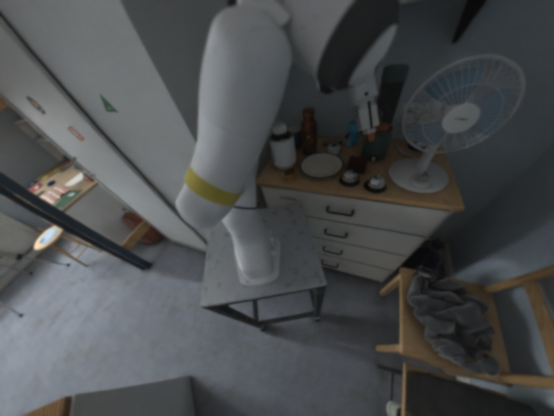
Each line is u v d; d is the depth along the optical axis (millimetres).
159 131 606
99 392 613
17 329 1548
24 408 1110
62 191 1610
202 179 307
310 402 951
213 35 161
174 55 417
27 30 444
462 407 506
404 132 548
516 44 501
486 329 631
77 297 1674
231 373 1102
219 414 980
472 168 853
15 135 1857
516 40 495
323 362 1058
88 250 2080
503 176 821
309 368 1052
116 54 424
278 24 166
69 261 2021
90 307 1578
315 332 1168
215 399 1029
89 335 1408
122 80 484
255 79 176
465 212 1060
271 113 223
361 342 1085
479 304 687
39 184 1864
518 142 696
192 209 324
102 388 1146
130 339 1339
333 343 1111
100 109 620
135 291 1607
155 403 803
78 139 816
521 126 653
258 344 1182
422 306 718
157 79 406
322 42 172
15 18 423
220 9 509
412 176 639
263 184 833
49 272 1967
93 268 1880
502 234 834
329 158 838
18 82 618
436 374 645
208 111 215
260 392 1018
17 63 533
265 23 157
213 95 195
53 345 1396
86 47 434
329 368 1034
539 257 636
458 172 895
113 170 958
